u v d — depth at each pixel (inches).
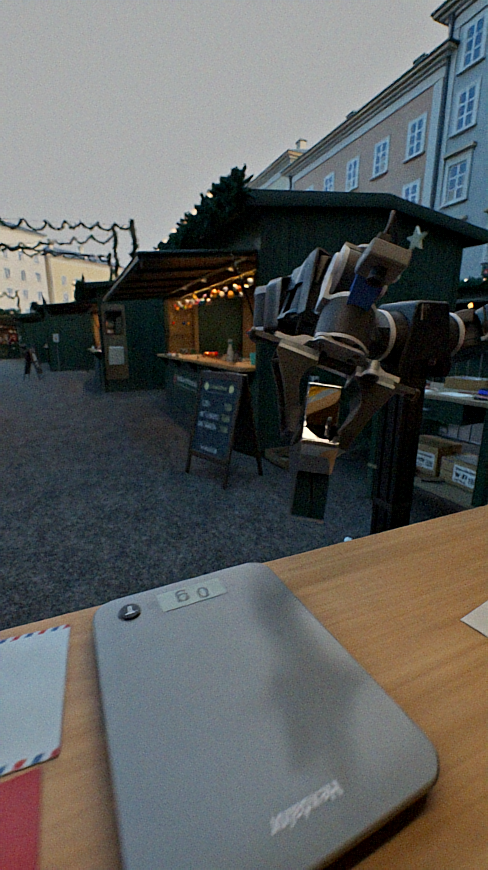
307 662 10.54
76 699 10.21
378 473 34.88
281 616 12.29
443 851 7.18
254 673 10.19
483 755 8.84
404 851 7.18
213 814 7.16
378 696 9.54
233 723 8.86
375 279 12.97
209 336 294.87
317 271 17.90
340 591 14.60
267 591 13.51
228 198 120.26
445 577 15.46
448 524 19.90
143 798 7.41
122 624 11.94
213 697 9.51
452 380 97.37
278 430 151.13
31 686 10.53
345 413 162.99
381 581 15.20
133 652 10.87
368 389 14.05
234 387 117.37
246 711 9.15
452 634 12.47
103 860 7.05
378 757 8.14
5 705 9.99
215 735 8.59
